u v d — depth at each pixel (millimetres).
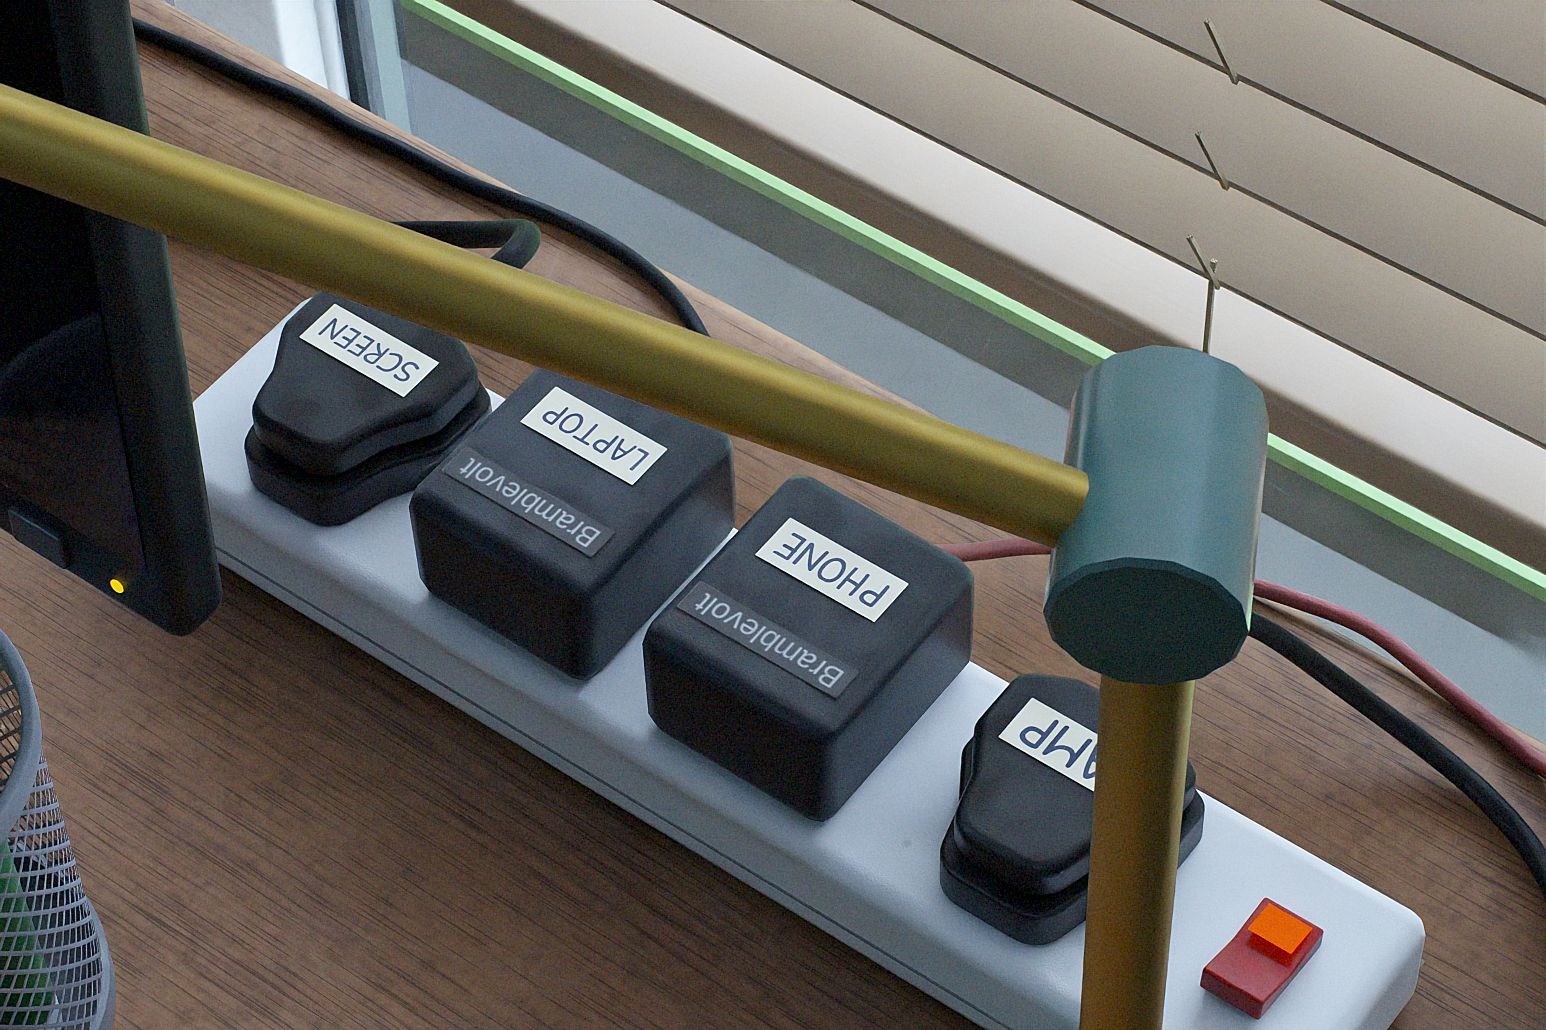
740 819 807
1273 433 840
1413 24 736
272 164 968
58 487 722
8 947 774
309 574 856
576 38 907
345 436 842
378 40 1467
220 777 851
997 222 865
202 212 438
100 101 633
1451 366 799
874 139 882
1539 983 808
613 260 944
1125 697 500
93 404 693
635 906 827
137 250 660
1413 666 857
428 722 859
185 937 825
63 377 694
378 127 976
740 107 890
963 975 790
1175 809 521
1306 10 772
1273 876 791
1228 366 467
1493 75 728
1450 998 807
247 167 968
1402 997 793
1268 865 793
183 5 1461
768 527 808
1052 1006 776
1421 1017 804
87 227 655
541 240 949
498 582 814
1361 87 764
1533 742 849
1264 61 772
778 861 807
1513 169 750
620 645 825
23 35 628
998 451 456
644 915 825
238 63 986
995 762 783
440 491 816
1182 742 510
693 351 448
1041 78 815
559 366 447
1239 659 863
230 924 827
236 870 835
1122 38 812
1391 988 781
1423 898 822
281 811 845
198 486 711
